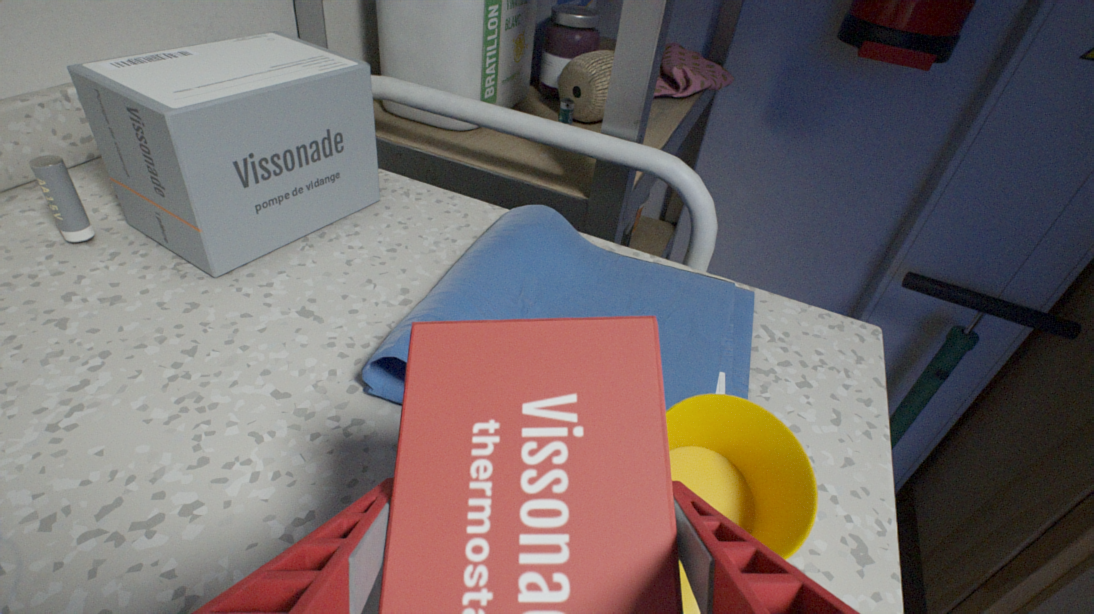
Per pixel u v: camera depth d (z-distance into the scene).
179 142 0.280
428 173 0.598
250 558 0.209
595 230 0.553
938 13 0.733
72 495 0.220
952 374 1.087
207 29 0.482
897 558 0.239
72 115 0.393
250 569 0.206
